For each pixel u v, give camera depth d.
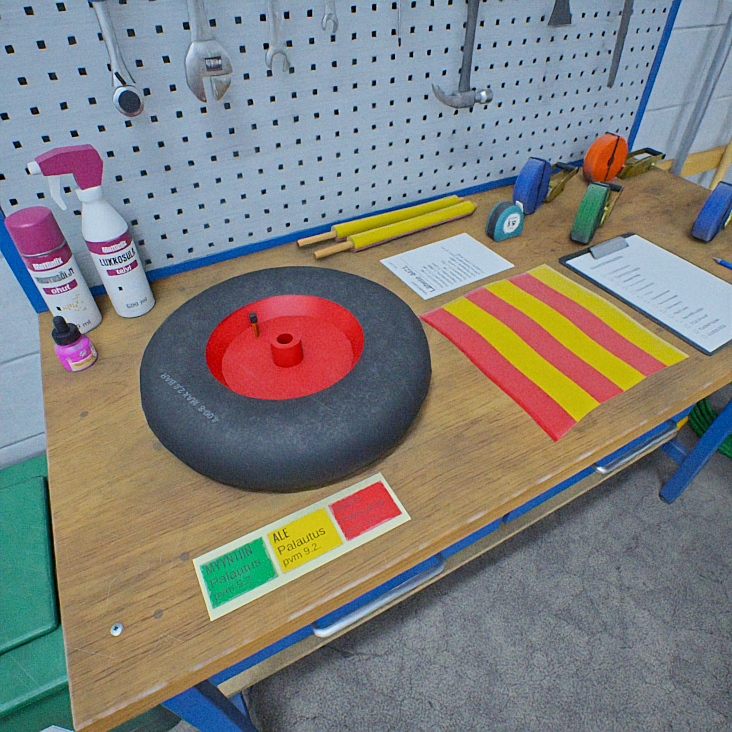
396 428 0.563
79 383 0.698
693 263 0.914
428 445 0.614
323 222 0.991
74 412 0.658
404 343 0.620
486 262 0.922
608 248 0.935
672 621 1.277
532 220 1.045
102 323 0.799
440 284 0.870
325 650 1.243
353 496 0.560
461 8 0.849
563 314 0.803
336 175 0.939
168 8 0.651
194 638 0.452
